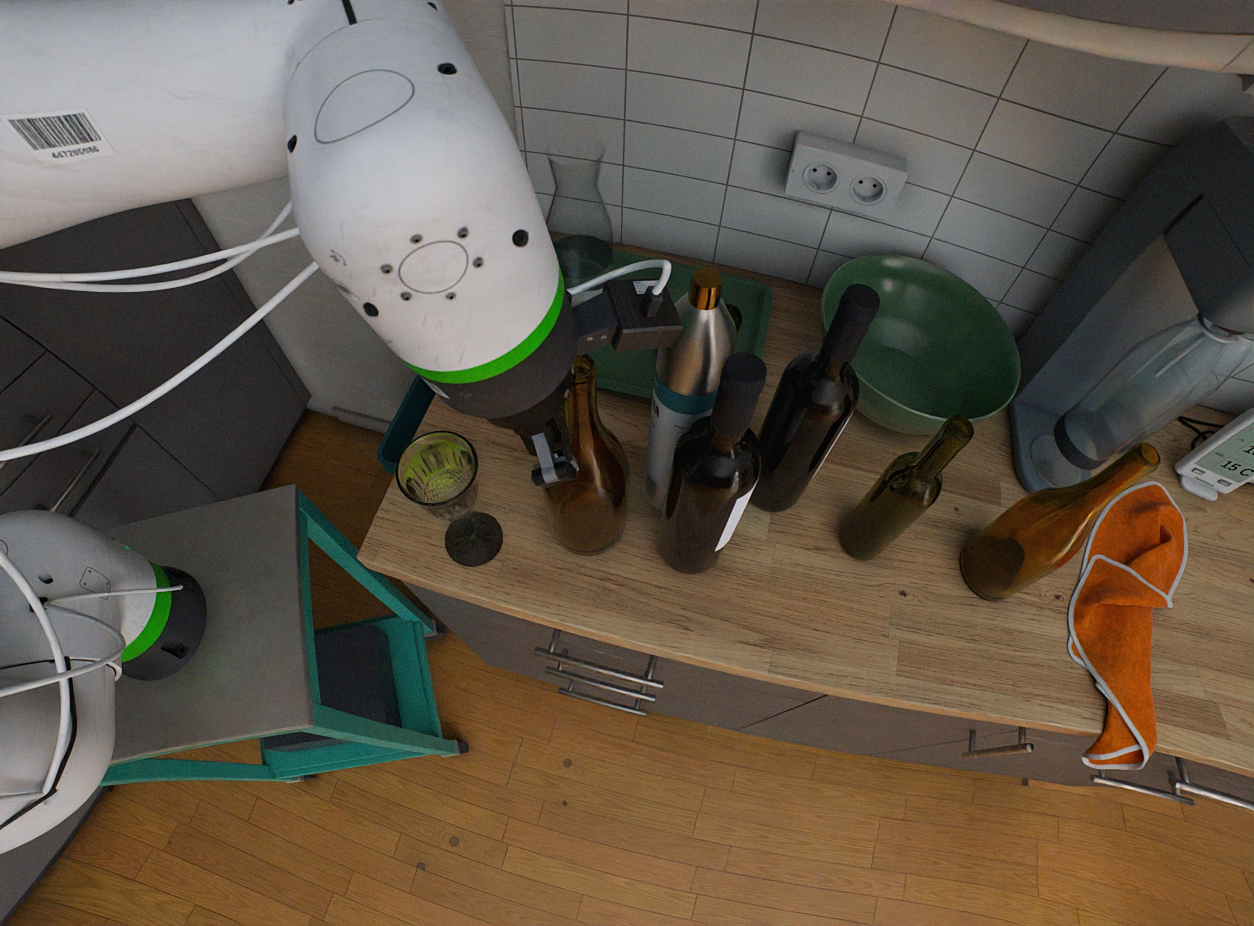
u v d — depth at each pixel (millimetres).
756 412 779
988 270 772
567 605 641
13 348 805
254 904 1105
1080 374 699
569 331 343
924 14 521
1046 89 541
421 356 281
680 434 545
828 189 712
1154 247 518
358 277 219
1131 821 1245
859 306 434
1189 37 289
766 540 688
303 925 1092
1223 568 675
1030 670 607
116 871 1123
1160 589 650
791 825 1266
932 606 649
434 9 256
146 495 1136
